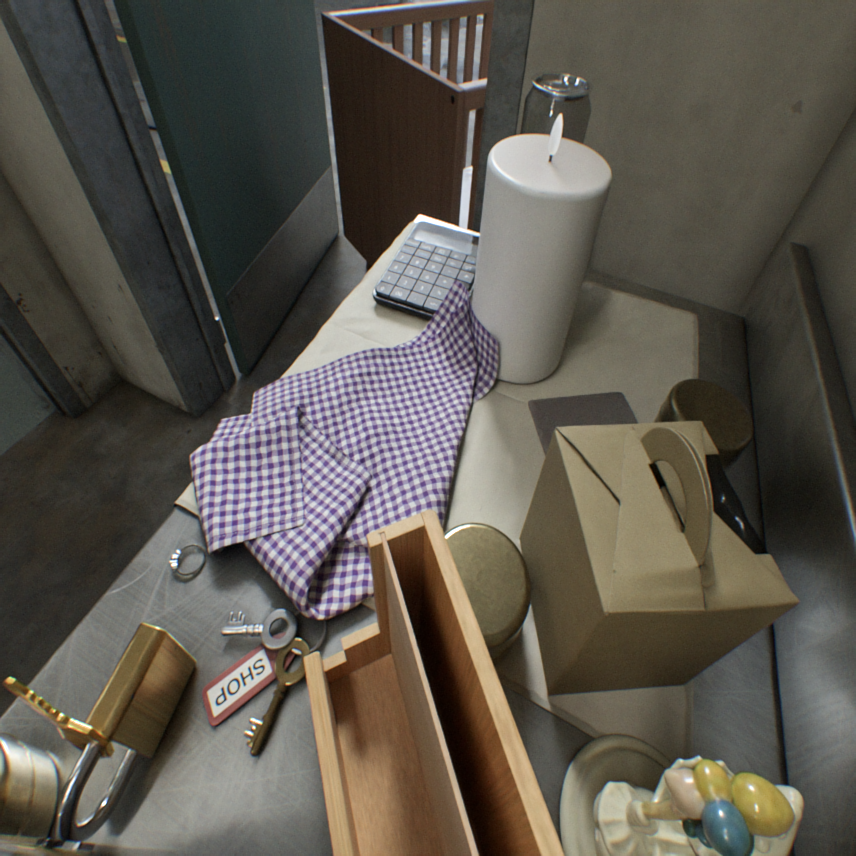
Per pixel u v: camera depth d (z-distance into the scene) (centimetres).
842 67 41.5
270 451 34.3
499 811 16.1
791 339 37.9
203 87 121.7
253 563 30.5
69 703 25.1
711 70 45.5
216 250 138.0
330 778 19.9
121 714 20.8
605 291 51.8
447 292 47.3
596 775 23.2
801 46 41.8
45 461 142.3
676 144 50.4
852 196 38.6
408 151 131.7
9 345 132.6
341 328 45.4
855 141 40.7
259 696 25.8
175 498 136.7
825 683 23.7
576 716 25.9
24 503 133.2
